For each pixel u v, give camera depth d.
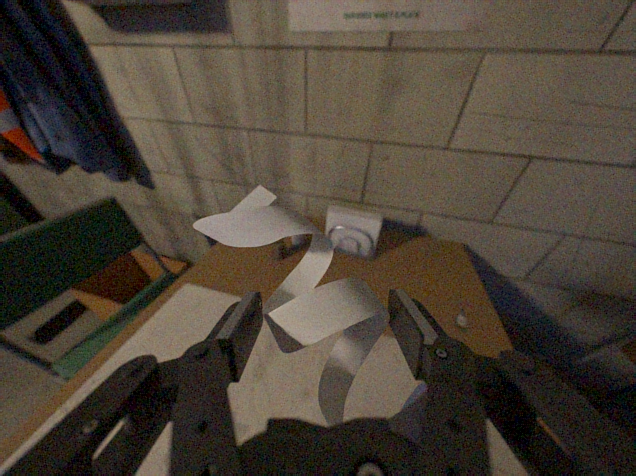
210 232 0.113
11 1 0.532
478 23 0.417
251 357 0.368
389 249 0.630
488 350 0.397
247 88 0.598
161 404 0.065
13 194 1.292
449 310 0.465
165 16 0.548
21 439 0.278
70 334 1.095
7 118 0.726
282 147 0.673
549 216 0.588
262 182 0.770
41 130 0.670
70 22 0.619
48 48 0.593
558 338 0.836
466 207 0.633
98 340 0.655
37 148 0.693
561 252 0.637
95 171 0.749
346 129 0.593
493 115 0.494
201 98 0.649
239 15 0.508
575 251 0.625
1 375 0.938
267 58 0.544
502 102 0.477
